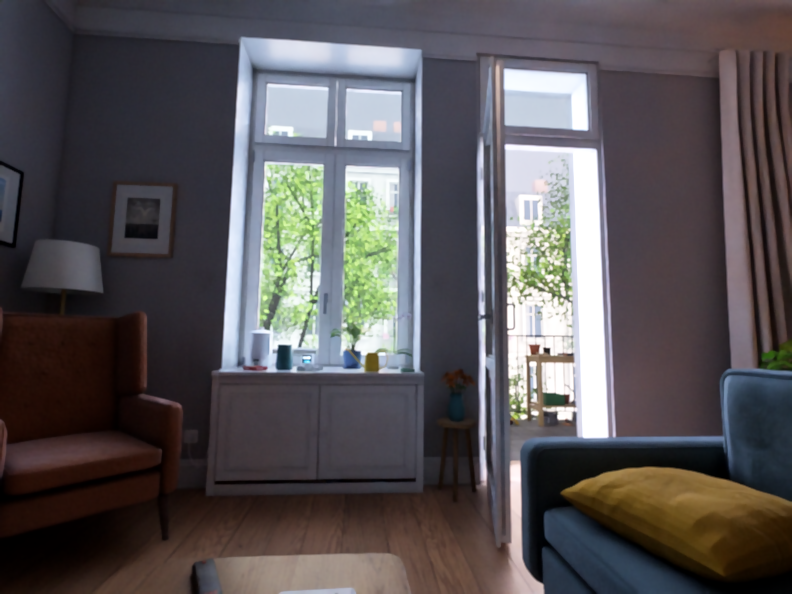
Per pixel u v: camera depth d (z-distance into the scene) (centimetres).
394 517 218.7
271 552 181.2
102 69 281.8
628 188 304.5
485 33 307.1
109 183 274.3
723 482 108.7
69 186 271.9
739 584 87.2
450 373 264.8
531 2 299.6
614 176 304.6
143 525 205.5
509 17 305.8
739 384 129.3
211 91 286.4
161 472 190.8
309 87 330.9
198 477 258.3
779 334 278.3
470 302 285.8
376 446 255.6
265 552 181.1
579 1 299.3
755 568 82.5
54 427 208.0
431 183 292.5
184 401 263.8
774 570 85.2
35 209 252.8
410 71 327.0
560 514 123.2
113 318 239.9
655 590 84.6
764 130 306.2
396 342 314.2
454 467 244.4
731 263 289.7
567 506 132.4
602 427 292.3
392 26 301.6
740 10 305.8
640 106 312.4
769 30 319.4
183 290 271.0
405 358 312.0
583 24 310.7
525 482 138.2
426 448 273.1
